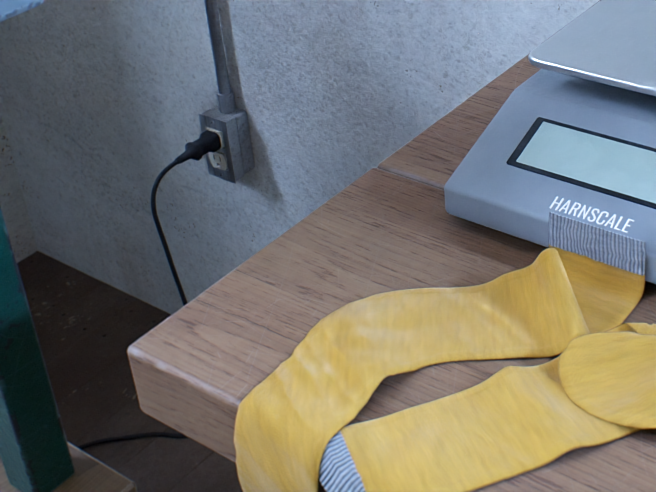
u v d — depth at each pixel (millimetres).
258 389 598
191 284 1954
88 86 1886
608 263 663
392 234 727
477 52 1363
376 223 740
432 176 790
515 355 614
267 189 1716
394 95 1475
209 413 612
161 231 1595
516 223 696
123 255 2048
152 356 630
